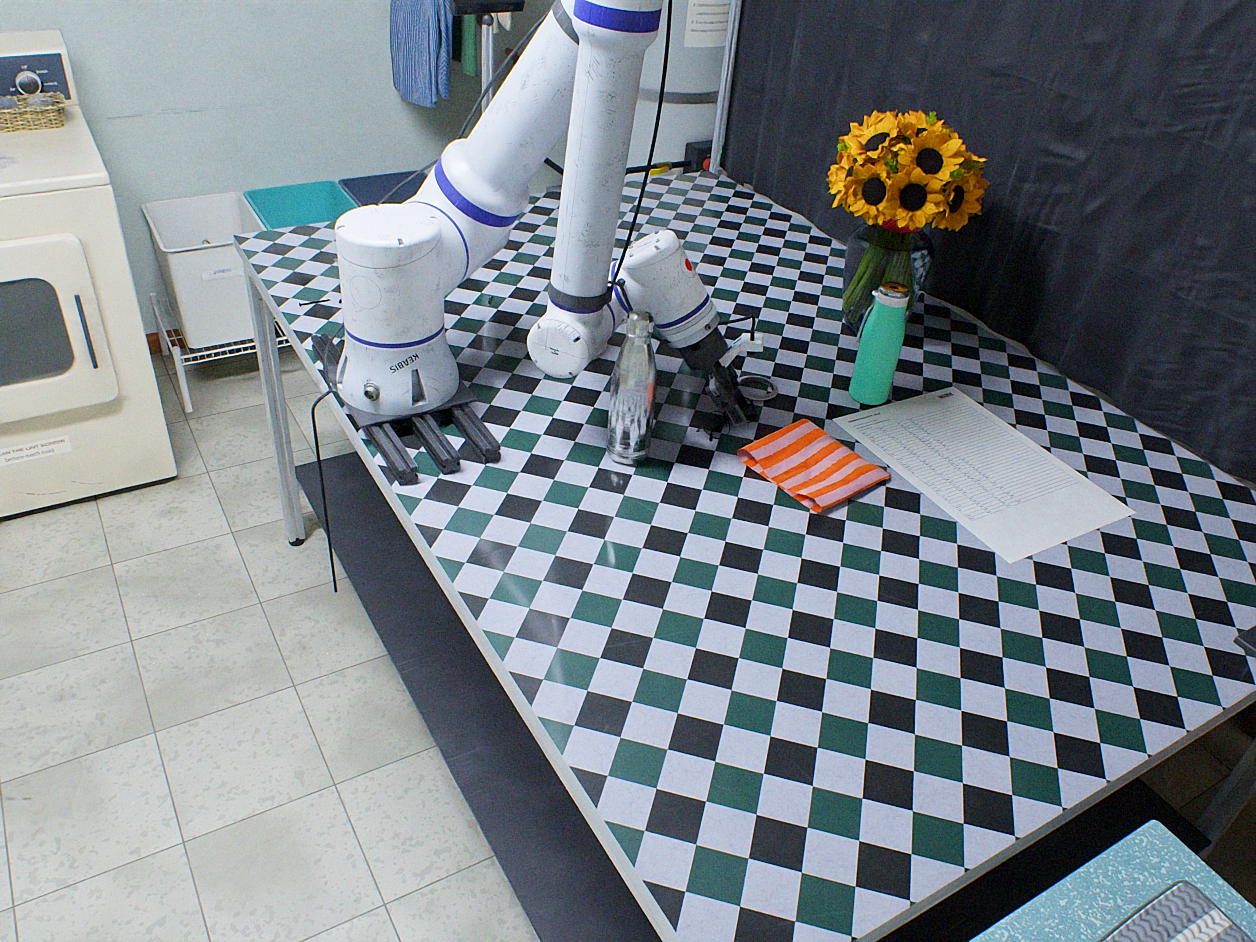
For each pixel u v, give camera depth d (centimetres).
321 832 197.8
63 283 235.0
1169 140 165.2
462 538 140.8
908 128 174.4
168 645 234.3
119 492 278.5
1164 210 170.1
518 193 159.5
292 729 217.7
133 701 220.1
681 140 335.4
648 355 147.9
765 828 106.2
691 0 308.9
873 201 178.3
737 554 142.7
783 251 233.2
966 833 107.5
